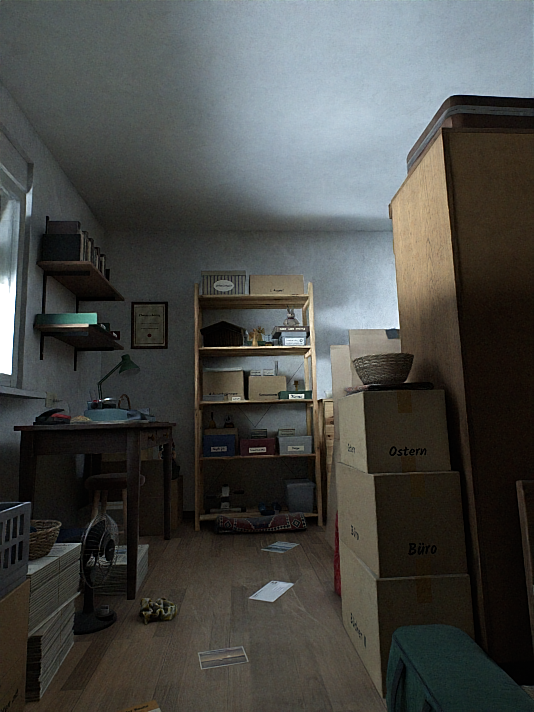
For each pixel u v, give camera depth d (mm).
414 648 995
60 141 2659
